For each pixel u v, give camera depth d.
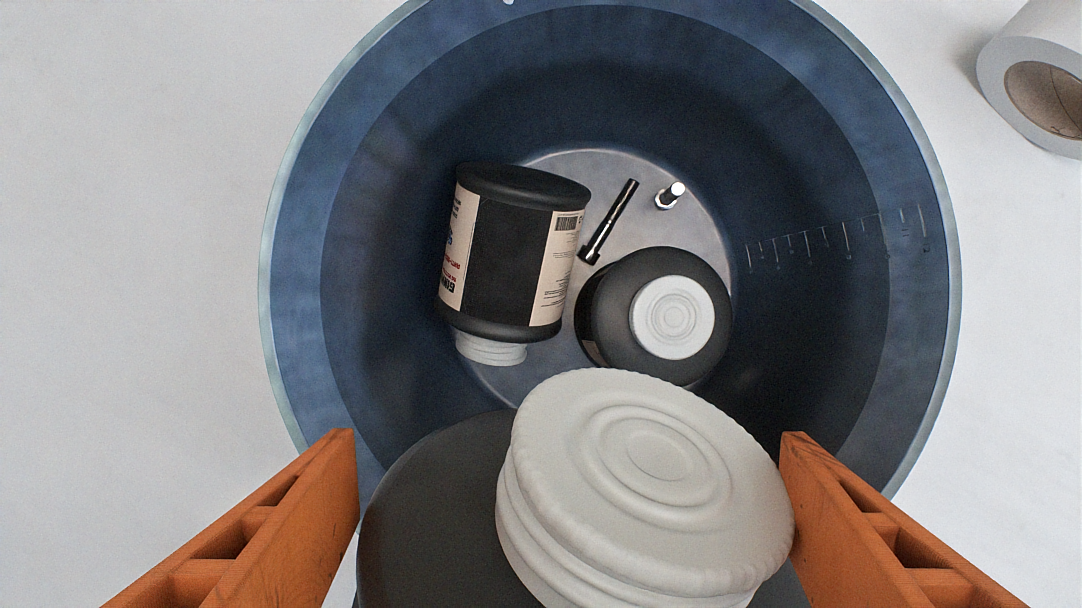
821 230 0.444
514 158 0.577
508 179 0.501
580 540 0.111
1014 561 0.583
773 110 0.423
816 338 0.452
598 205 0.584
